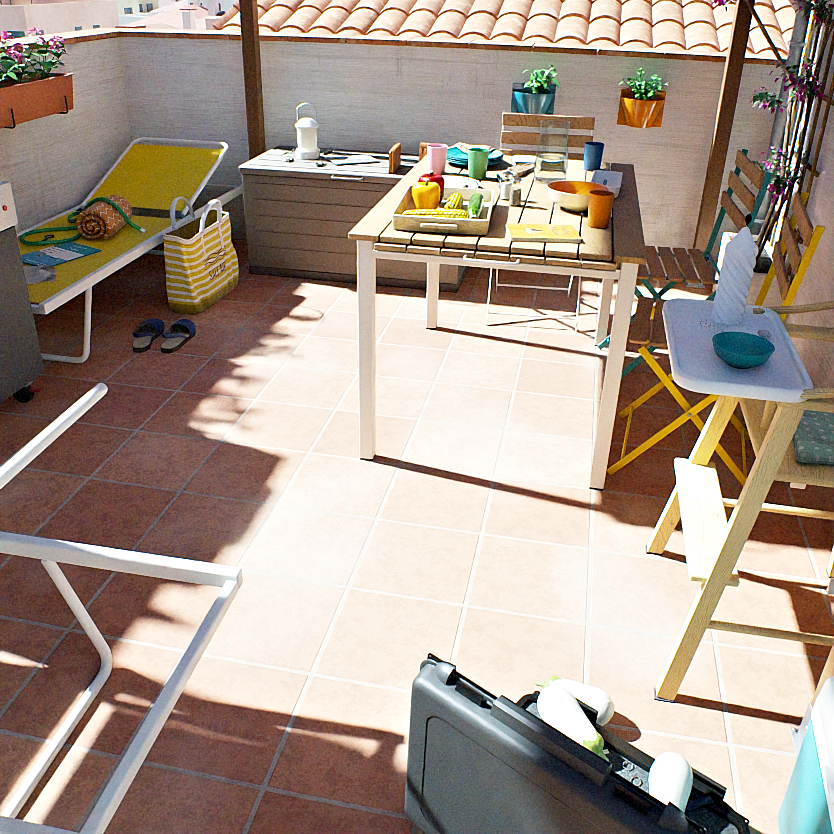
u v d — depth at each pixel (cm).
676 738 168.7
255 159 399.6
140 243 348.3
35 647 186.6
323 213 390.1
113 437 269.9
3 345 263.3
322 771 160.0
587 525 233.5
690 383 148.8
